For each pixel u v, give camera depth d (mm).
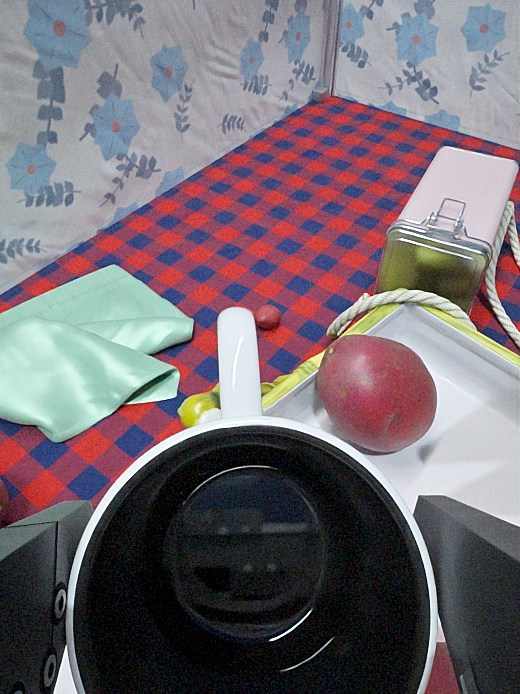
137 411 431
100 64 501
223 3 590
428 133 750
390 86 773
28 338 437
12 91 446
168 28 545
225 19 603
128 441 412
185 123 627
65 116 496
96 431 419
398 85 765
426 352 404
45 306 513
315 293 526
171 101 594
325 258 563
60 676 271
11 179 481
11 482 389
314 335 487
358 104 815
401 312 393
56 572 109
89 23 474
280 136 747
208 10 577
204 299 521
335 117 786
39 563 100
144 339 461
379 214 617
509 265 553
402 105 780
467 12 657
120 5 490
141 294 522
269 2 649
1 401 406
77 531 122
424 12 687
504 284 533
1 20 414
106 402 428
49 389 419
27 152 482
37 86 461
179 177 661
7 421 426
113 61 511
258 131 751
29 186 499
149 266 556
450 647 111
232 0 599
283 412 346
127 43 514
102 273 545
